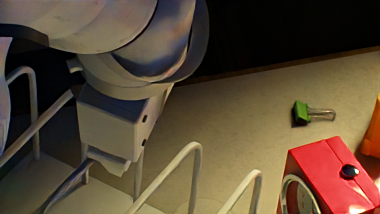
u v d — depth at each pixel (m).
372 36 1.457
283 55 1.530
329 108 1.070
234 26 1.915
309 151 0.896
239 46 1.872
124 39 0.545
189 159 1.003
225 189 0.977
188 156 1.006
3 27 0.395
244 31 1.889
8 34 0.397
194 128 1.036
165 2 0.604
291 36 1.473
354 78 1.108
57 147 1.004
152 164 0.995
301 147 0.899
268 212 0.959
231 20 1.927
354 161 0.890
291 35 1.472
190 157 1.006
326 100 1.079
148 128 0.749
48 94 2.384
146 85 0.667
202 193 0.972
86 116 0.714
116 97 0.681
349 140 1.037
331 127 1.049
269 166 1.003
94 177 0.978
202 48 0.660
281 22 1.606
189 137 1.026
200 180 0.984
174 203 0.960
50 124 1.027
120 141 0.729
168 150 1.011
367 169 1.008
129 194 0.965
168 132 1.029
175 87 1.079
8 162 0.985
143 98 0.683
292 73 1.108
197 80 1.092
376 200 0.858
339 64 1.124
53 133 1.018
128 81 0.657
